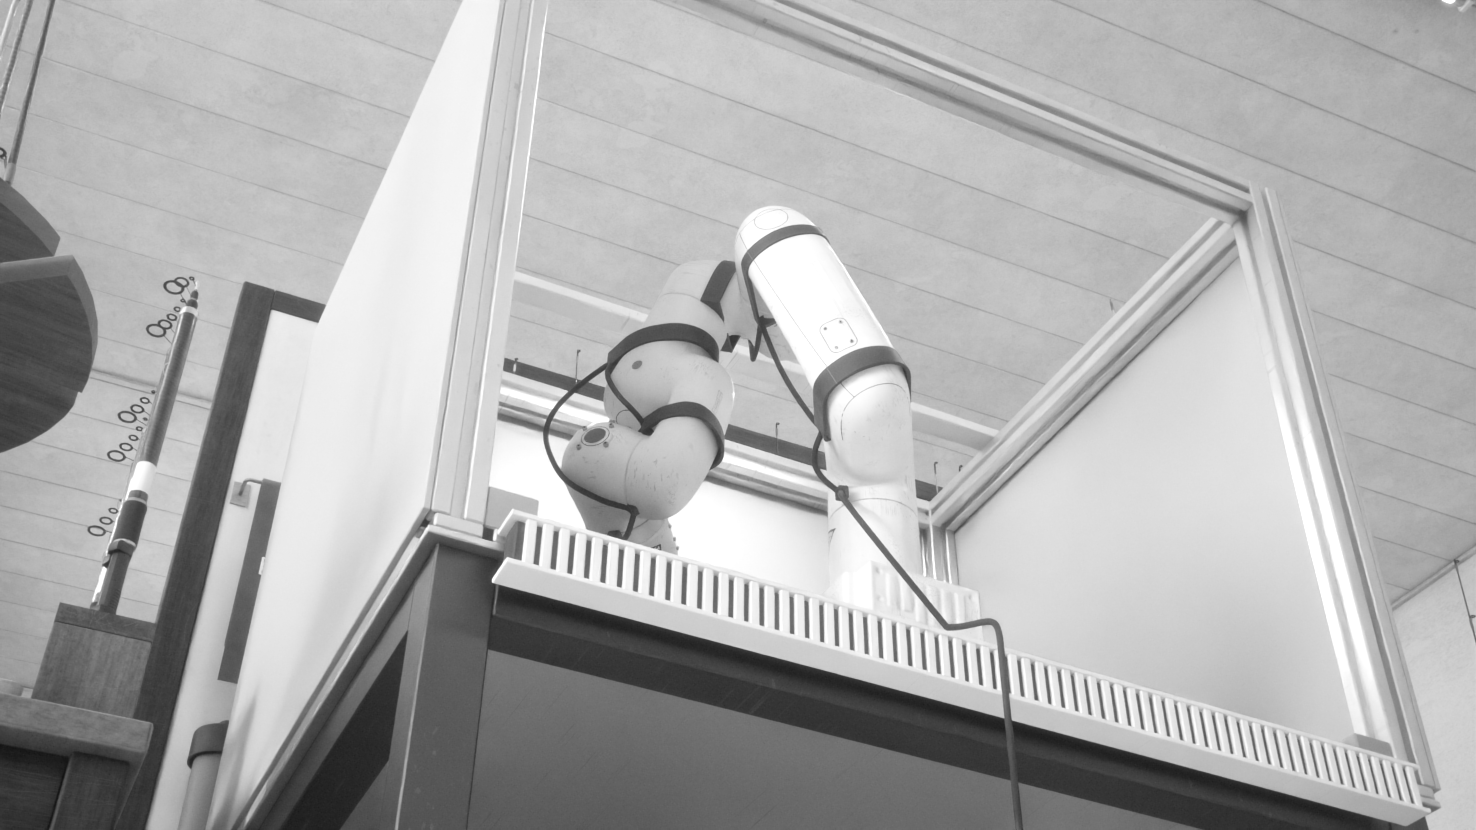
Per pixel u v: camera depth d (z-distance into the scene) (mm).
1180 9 4059
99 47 4178
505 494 1250
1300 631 1739
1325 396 1794
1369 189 4505
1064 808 1523
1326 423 1769
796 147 4407
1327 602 1656
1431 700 5788
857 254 4711
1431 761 1540
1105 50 4155
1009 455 2319
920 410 2317
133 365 5106
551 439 2275
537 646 1228
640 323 2178
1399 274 4753
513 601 1210
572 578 1193
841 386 1462
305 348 2763
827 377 1467
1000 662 1281
